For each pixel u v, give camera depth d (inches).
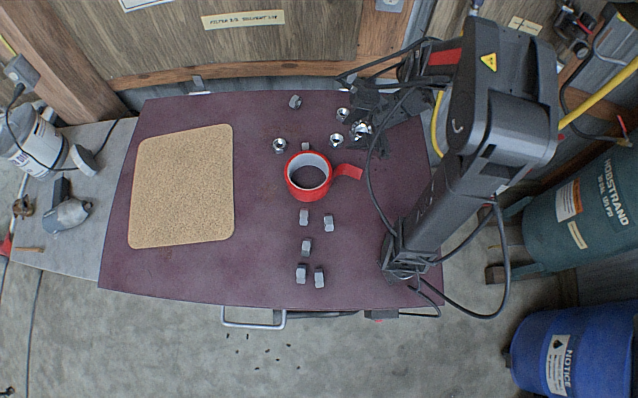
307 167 23.47
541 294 52.06
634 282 30.55
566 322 34.05
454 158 9.68
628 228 22.69
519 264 54.83
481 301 52.20
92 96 26.08
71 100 23.28
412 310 51.98
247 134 24.65
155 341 48.76
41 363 43.27
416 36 25.84
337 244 21.18
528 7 17.61
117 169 25.04
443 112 38.29
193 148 23.99
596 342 24.60
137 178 22.93
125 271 20.05
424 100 17.03
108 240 20.95
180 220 21.57
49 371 42.88
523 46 7.07
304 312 50.76
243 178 23.08
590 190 29.01
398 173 23.35
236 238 21.27
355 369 47.97
